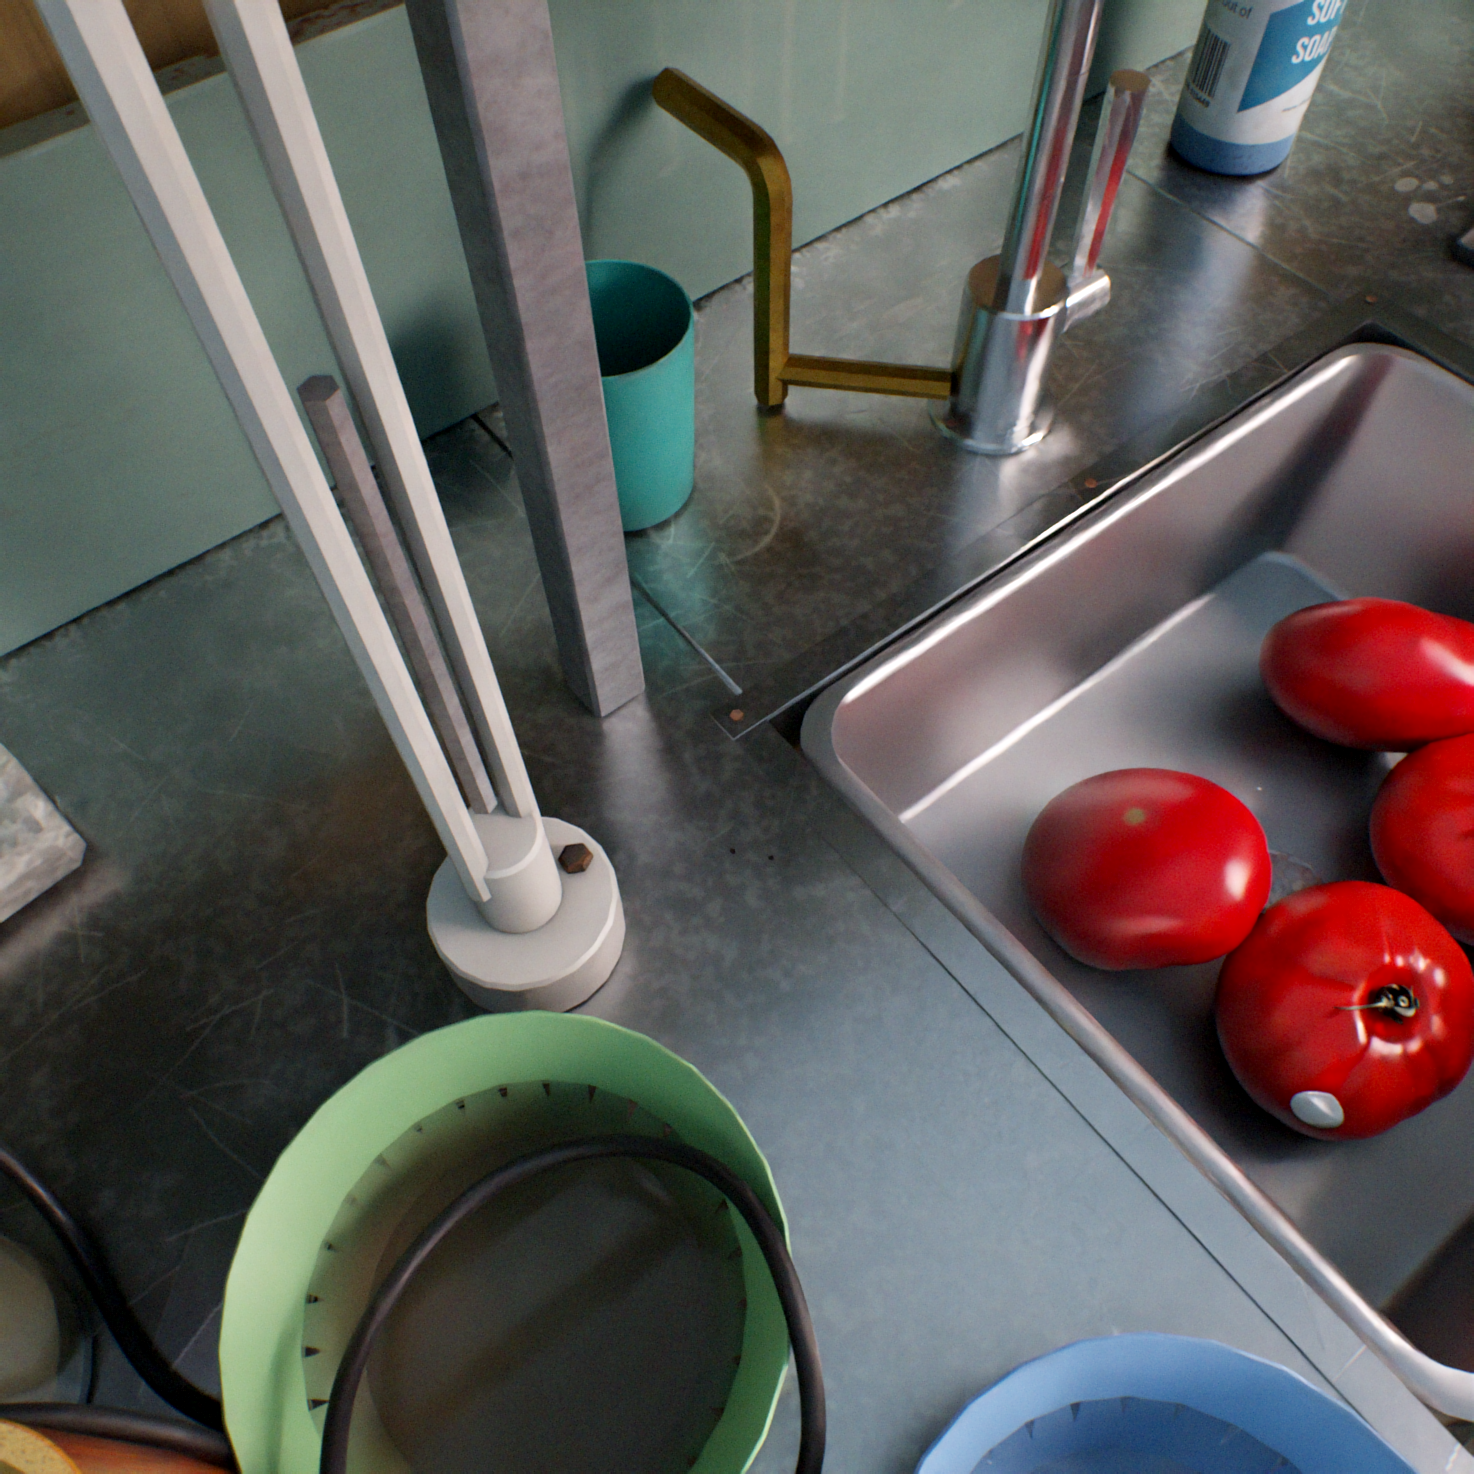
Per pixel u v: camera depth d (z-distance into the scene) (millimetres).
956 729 578
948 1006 407
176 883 439
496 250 295
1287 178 651
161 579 518
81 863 444
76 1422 271
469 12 249
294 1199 332
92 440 456
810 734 468
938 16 578
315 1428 317
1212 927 500
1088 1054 400
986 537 517
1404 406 586
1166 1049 542
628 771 460
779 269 499
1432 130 671
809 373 543
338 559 235
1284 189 645
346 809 454
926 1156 380
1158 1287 358
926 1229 369
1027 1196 373
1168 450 542
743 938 422
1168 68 711
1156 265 614
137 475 478
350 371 220
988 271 505
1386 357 576
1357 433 614
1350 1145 518
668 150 532
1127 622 632
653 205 548
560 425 347
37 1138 391
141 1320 361
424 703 479
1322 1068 477
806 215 614
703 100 478
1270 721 635
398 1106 353
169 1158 386
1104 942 516
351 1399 299
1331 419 609
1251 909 503
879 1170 379
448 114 274
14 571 473
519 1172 346
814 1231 369
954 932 420
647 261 569
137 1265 369
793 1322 298
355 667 490
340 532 232
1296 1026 483
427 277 499
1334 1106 478
